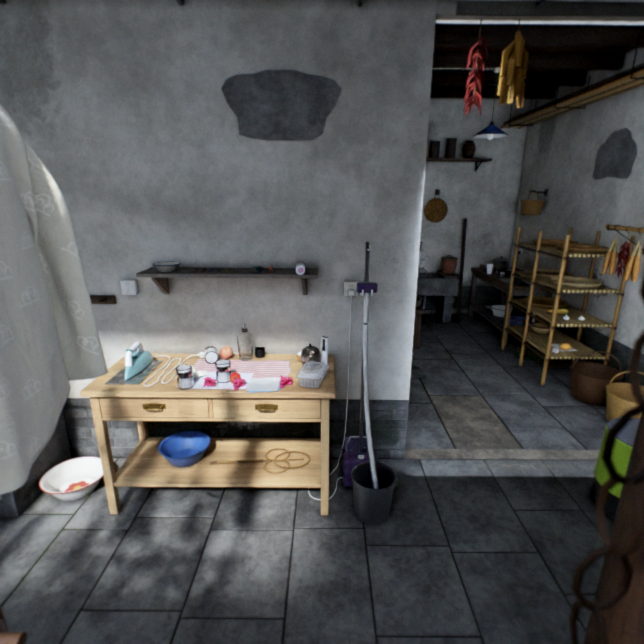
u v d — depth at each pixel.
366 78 2.249
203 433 2.678
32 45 2.205
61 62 2.228
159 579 2.007
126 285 2.545
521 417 3.503
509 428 3.335
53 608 1.862
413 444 3.113
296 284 2.579
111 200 2.434
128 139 2.338
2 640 0.622
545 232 5.301
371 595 1.938
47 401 0.768
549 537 2.269
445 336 5.521
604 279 4.172
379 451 2.925
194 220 2.467
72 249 0.829
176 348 2.703
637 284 3.729
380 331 2.668
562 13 2.162
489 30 3.301
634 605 0.783
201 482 2.375
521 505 2.504
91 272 2.558
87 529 2.308
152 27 2.181
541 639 1.745
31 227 0.796
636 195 3.748
